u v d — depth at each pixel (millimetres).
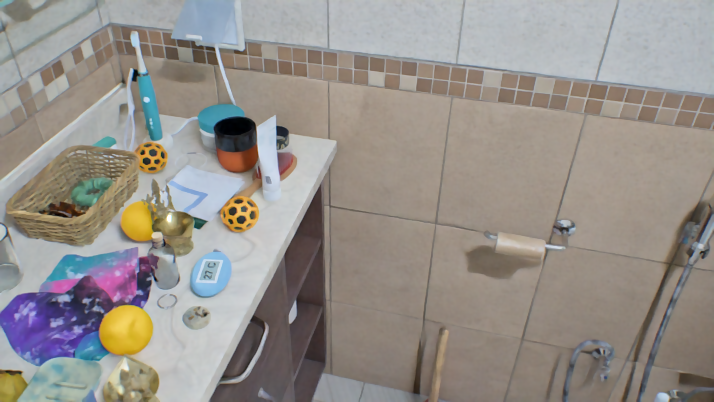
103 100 1313
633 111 1131
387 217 1430
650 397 1569
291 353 1351
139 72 1189
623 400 1601
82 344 874
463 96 1199
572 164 1228
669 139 1146
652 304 1391
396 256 1497
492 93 1179
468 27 1114
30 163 1119
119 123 1362
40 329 875
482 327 1570
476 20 1102
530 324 1521
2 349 869
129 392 715
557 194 1278
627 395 1586
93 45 1258
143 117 1395
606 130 1166
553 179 1259
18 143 1100
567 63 1108
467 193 1333
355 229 1478
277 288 1161
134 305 934
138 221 1012
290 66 1254
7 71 1047
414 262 1494
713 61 1043
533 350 1574
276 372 1255
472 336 1599
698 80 1068
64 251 1034
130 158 1153
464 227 1391
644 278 1351
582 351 1535
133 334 827
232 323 913
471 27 1112
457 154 1280
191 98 1366
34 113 1129
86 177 1193
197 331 900
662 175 1193
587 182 1243
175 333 897
